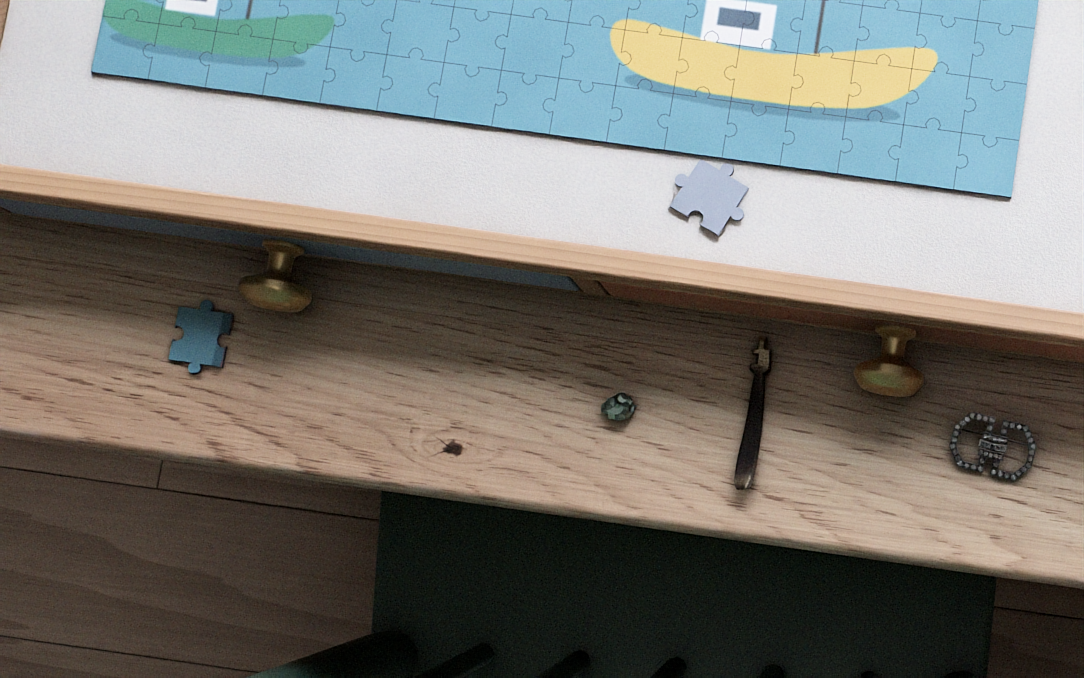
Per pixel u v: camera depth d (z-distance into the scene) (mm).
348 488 1645
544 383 906
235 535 1641
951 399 904
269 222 859
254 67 875
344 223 859
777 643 1174
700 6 878
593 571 1180
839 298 854
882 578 1179
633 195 869
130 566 1637
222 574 1636
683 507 898
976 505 898
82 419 905
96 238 916
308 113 874
